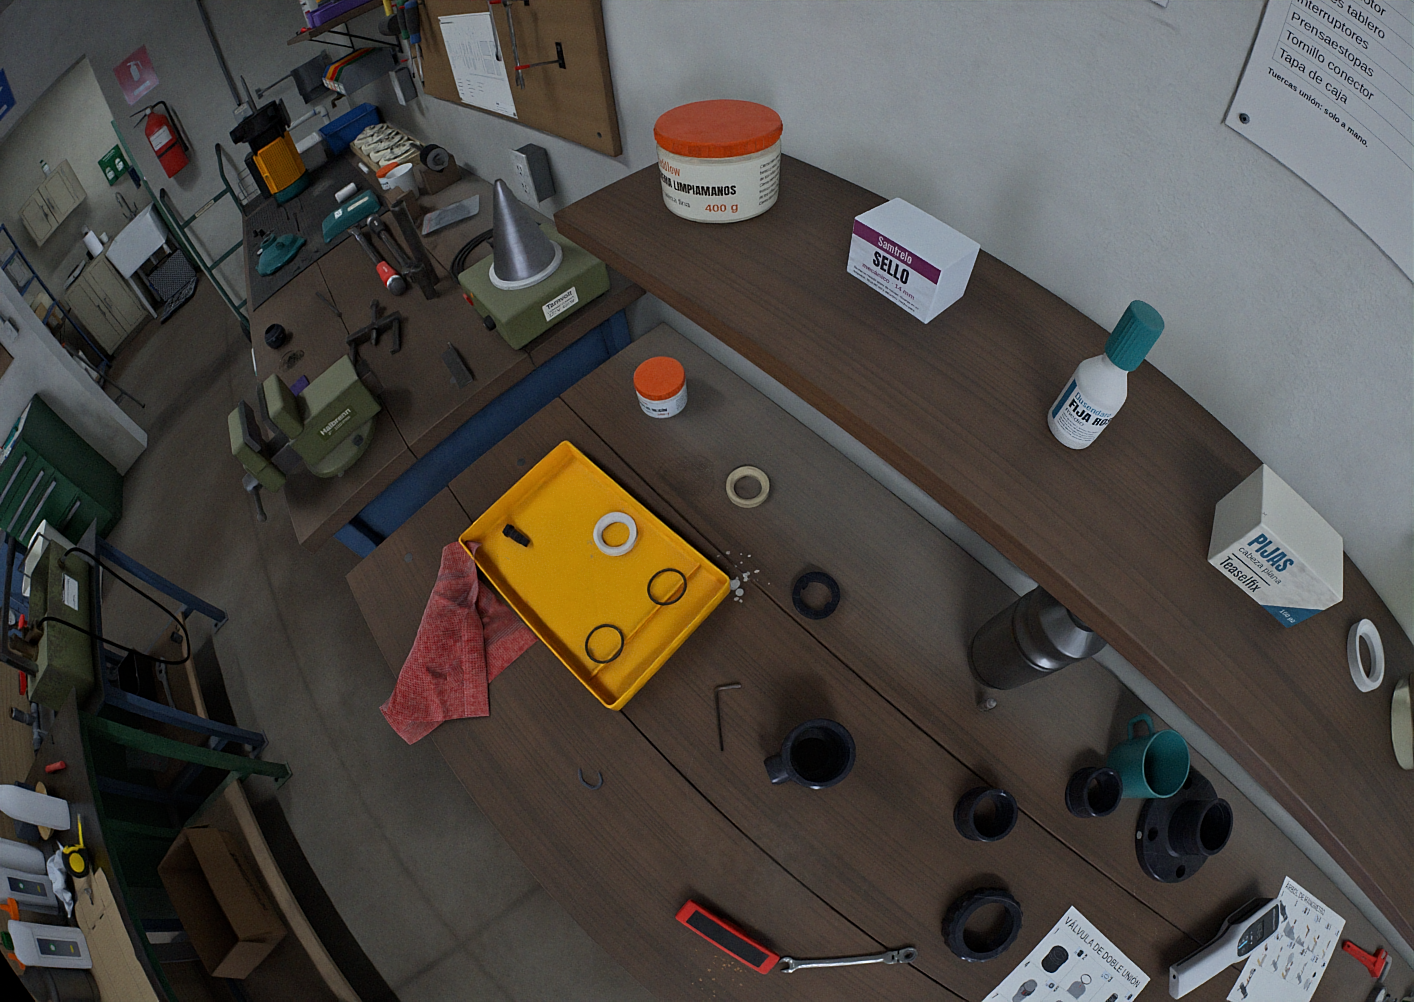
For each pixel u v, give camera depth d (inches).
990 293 13.95
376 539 30.83
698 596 24.27
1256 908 11.71
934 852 17.95
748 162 13.76
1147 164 9.41
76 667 19.30
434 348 30.60
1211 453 11.07
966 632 23.18
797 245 14.89
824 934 16.25
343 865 38.76
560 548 25.49
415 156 46.52
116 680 42.79
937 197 15.24
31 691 13.20
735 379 31.12
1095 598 9.23
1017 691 21.52
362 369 25.86
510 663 22.48
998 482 10.69
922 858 17.85
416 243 30.80
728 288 13.83
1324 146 5.12
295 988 22.92
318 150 52.08
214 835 28.10
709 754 20.62
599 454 28.49
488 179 42.61
